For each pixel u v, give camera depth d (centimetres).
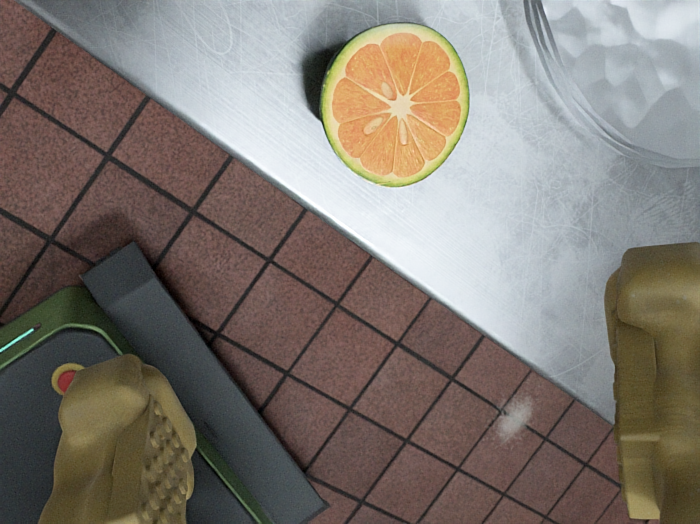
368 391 139.8
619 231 33.4
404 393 143.1
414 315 138.3
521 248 31.7
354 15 25.9
